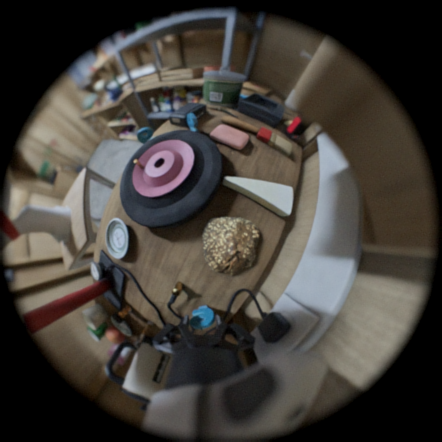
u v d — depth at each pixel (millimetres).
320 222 140
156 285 218
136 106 425
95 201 1001
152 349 148
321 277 95
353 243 63
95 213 997
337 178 111
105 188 1032
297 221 266
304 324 67
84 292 85
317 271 107
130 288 209
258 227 243
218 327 131
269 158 256
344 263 68
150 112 644
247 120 262
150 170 171
